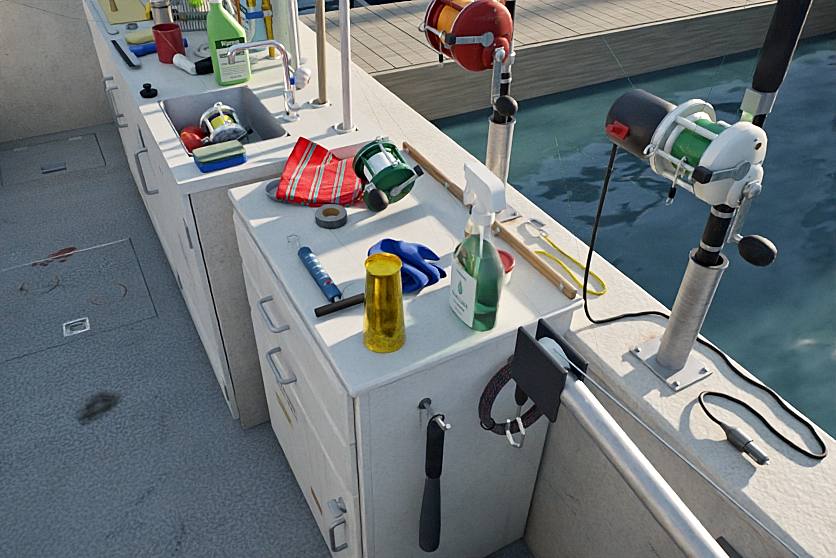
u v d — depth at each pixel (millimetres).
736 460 968
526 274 1199
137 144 2159
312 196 1376
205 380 2106
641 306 1242
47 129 3440
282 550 1658
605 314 1221
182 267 1979
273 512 1741
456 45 1134
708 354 1143
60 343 2224
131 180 3090
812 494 925
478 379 1136
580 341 1165
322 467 1334
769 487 933
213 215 1499
